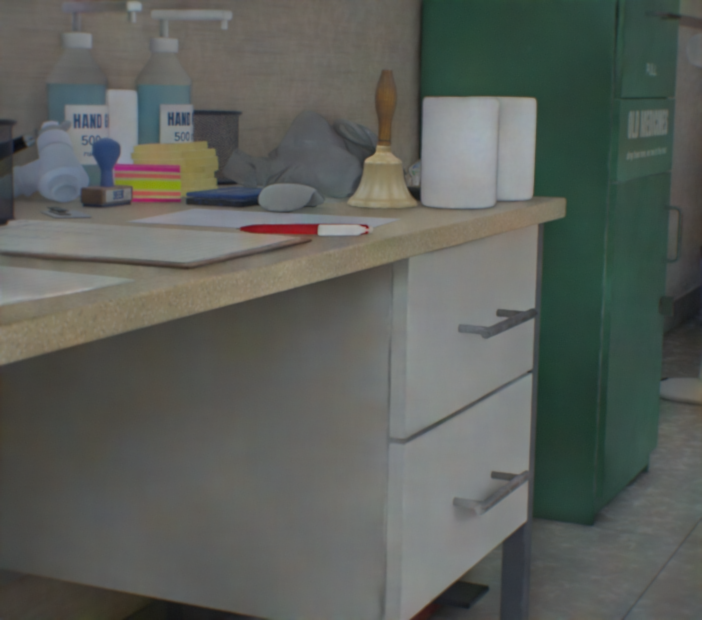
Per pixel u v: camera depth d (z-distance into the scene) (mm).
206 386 1588
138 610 2163
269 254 1220
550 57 2858
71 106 1726
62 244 1222
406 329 1484
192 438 1604
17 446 1705
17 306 921
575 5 2825
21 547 1722
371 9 2745
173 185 1704
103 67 1970
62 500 1688
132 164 1741
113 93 1805
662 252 3253
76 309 922
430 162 1694
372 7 2749
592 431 2924
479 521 1740
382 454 1512
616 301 2911
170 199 1705
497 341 1746
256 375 1561
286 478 1562
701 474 3367
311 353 1530
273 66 2410
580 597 2543
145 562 1652
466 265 1626
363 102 2746
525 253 1818
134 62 2036
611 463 2982
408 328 1485
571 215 2883
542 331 2940
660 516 3032
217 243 1252
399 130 2914
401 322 1485
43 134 1698
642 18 2917
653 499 3155
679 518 3020
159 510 1635
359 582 1543
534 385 1912
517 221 1715
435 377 1566
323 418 1534
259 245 1243
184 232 1335
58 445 1680
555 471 2968
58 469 1685
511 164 1806
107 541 1670
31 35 1823
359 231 1387
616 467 3024
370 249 1332
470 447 1688
